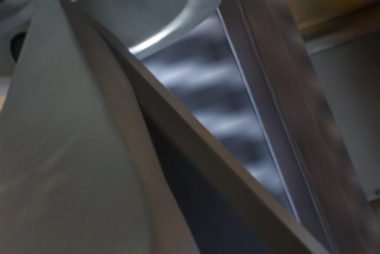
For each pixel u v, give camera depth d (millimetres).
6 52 138
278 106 241
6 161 57
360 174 347
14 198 51
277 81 245
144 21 143
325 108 256
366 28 363
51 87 62
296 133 240
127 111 54
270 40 250
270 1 258
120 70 76
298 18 346
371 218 249
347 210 239
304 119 244
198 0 127
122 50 85
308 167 237
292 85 247
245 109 241
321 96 257
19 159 55
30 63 71
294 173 235
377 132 351
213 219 67
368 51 360
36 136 56
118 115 50
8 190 53
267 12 254
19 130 60
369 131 352
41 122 58
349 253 232
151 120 74
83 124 51
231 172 69
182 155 71
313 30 364
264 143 239
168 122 74
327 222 232
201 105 242
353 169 255
